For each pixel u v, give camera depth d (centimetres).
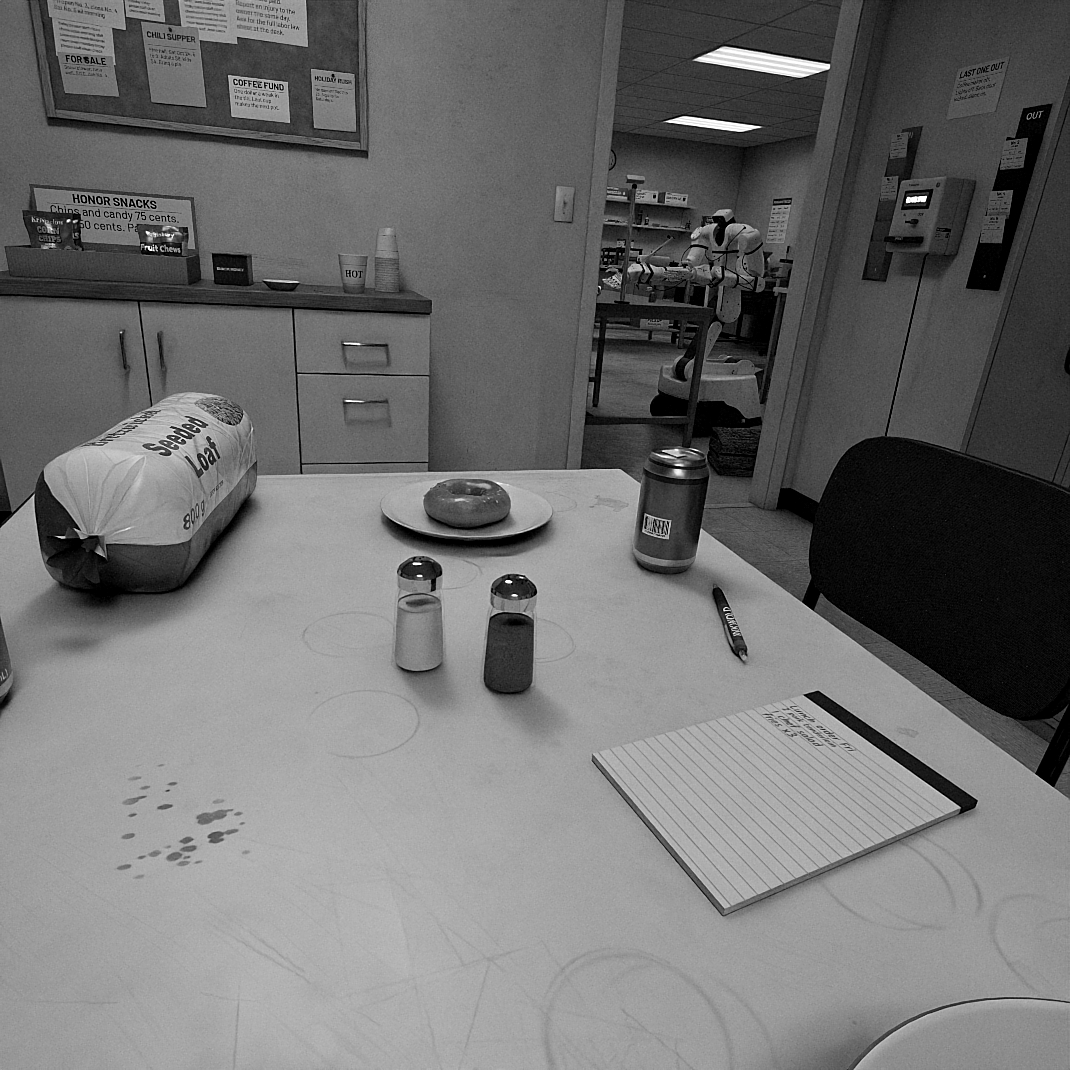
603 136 254.0
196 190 227.0
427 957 32.8
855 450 107.6
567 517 88.6
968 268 241.0
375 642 58.1
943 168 248.5
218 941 32.8
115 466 58.0
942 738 51.2
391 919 34.5
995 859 40.8
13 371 195.1
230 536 76.1
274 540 75.9
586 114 250.9
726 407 460.9
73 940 32.4
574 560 76.4
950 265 247.6
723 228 440.8
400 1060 28.6
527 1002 31.2
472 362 271.8
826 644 62.9
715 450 391.3
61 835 37.9
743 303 967.3
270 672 53.1
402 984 31.5
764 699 54.3
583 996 31.6
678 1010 31.3
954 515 93.6
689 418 412.6
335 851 38.1
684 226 1151.1
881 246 272.0
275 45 217.7
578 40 241.7
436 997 31.1
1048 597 80.8
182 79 214.2
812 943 34.9
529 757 46.2
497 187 251.5
